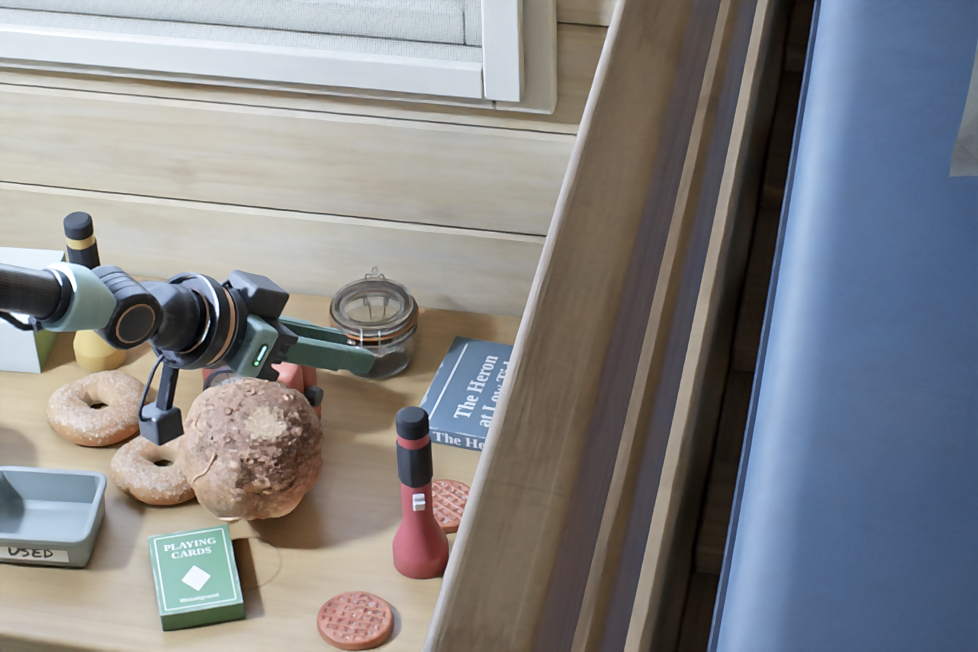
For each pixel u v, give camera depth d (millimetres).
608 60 778
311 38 1913
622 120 747
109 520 1855
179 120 2011
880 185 1136
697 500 1097
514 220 1997
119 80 1999
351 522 1843
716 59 1001
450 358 1983
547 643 586
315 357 1634
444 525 1825
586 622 728
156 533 1841
